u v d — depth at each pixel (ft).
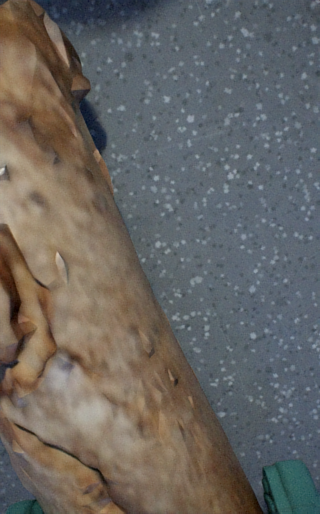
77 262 0.407
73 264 0.404
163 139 0.519
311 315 0.568
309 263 0.555
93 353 0.411
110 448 0.427
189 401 0.472
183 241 0.543
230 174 0.530
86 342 0.408
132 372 0.430
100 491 0.441
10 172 0.389
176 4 0.492
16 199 0.389
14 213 0.387
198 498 0.459
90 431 0.421
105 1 0.489
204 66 0.506
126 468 0.434
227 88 0.511
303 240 0.549
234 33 0.500
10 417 0.421
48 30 0.443
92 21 0.492
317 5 0.498
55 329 0.396
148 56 0.501
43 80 0.415
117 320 0.426
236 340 0.570
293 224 0.545
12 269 0.398
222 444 0.499
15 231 0.386
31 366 0.411
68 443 0.421
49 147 0.404
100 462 0.428
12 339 0.397
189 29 0.498
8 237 0.391
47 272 0.392
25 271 0.396
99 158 0.463
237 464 0.518
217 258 0.549
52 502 0.454
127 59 0.501
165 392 0.449
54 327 0.396
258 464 0.606
